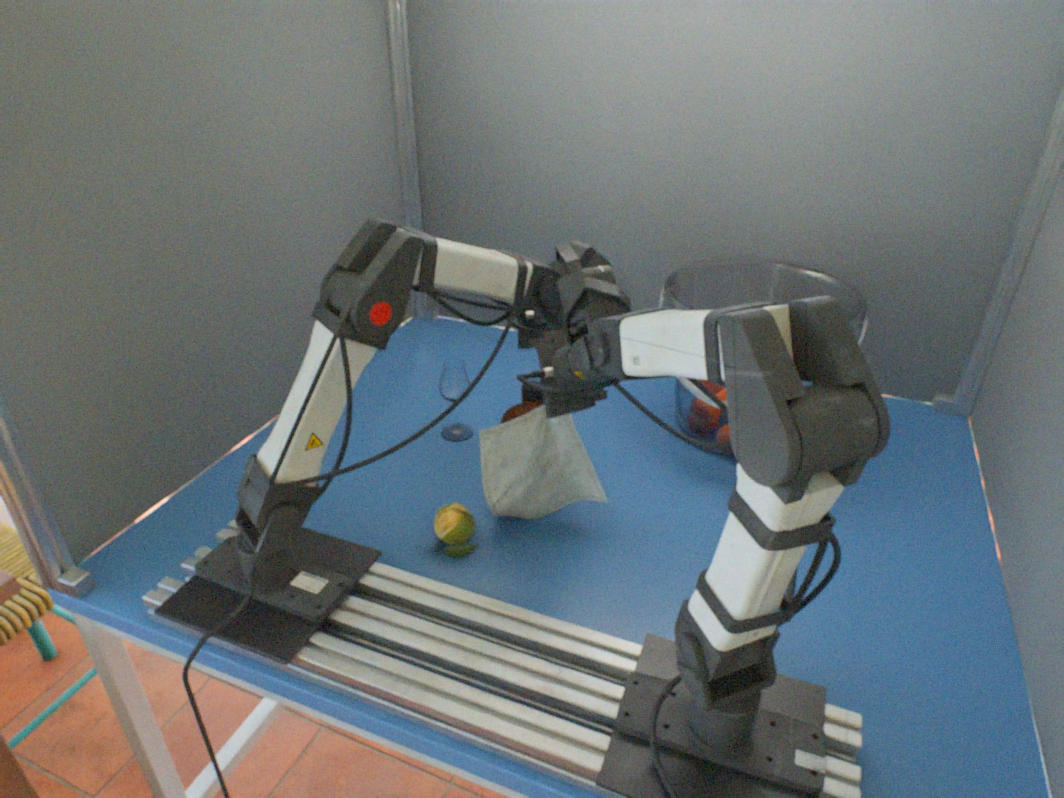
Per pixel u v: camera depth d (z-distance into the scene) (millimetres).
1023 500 966
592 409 1357
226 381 1193
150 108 963
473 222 1571
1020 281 1190
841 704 807
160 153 991
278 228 1236
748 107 1257
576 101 1364
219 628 822
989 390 1236
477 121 1458
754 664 676
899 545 1033
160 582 913
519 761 742
